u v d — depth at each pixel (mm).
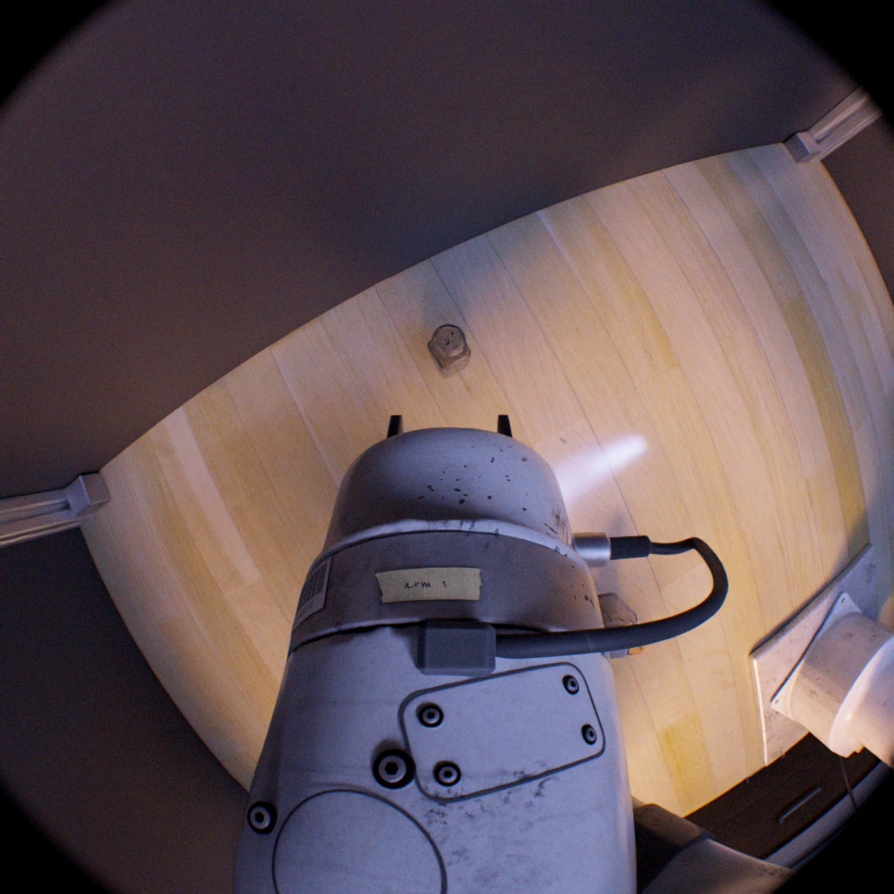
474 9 78
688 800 273
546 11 83
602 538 117
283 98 89
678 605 267
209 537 279
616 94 143
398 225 204
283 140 107
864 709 162
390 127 125
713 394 261
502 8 79
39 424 161
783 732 256
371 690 57
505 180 202
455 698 54
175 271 140
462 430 128
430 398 269
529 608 69
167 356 200
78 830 115
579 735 52
